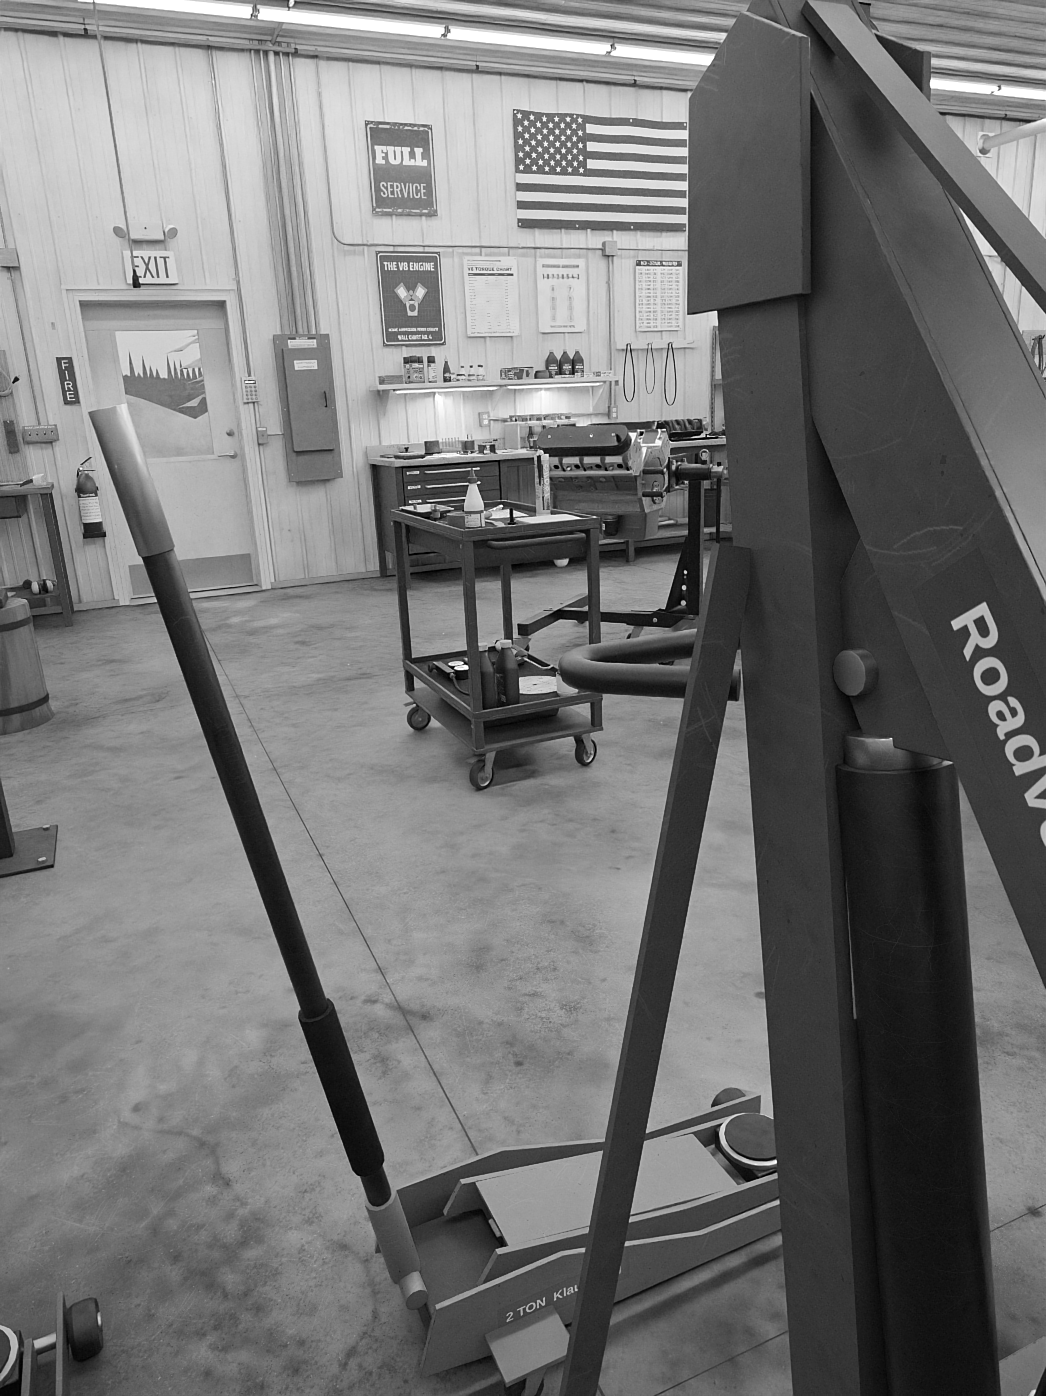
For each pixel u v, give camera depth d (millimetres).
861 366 523
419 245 6999
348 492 7289
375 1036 1978
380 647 5256
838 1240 663
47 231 6111
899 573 522
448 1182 1418
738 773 3263
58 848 2935
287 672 4833
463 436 7526
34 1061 1951
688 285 639
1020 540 451
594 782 3245
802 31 544
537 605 6160
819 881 620
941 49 7100
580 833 2866
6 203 5989
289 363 6743
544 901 2483
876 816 573
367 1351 1315
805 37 512
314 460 7024
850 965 623
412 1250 1276
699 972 2144
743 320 603
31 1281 1448
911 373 492
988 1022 1930
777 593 614
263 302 6717
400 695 4348
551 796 3147
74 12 5752
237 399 6859
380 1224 1237
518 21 6193
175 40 6034
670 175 7612
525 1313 1260
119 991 2178
